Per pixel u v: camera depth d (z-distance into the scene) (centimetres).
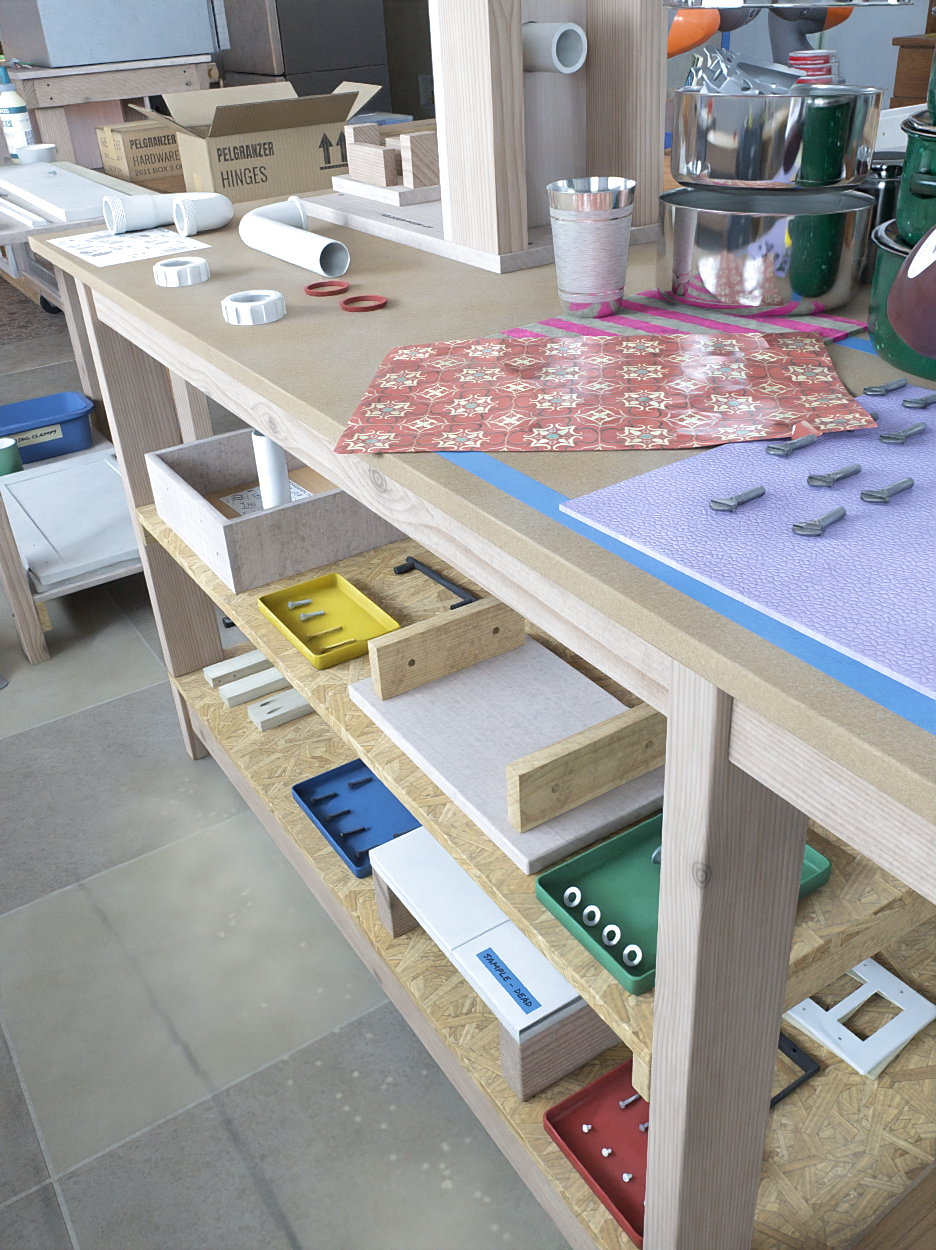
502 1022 105.1
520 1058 104.4
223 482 161.7
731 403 76.0
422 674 113.6
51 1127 127.6
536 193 121.7
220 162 204.4
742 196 103.3
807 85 97.0
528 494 65.2
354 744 109.9
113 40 367.4
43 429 269.4
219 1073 132.7
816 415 71.9
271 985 143.9
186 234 138.4
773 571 54.6
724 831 62.6
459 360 86.6
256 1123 126.6
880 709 45.0
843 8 313.8
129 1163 123.1
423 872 120.7
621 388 78.7
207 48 384.1
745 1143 82.1
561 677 114.1
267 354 92.9
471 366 85.1
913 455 66.0
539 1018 103.2
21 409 280.2
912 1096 106.1
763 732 56.1
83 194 199.3
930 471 63.8
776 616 51.3
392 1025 137.3
